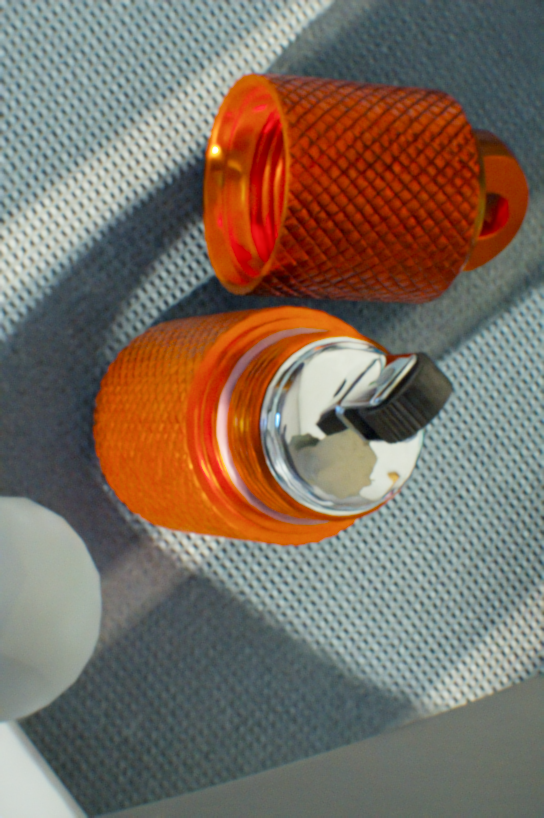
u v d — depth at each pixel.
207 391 0.190
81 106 0.216
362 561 0.228
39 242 0.214
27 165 0.213
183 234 0.220
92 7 0.216
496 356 0.235
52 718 0.214
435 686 0.231
